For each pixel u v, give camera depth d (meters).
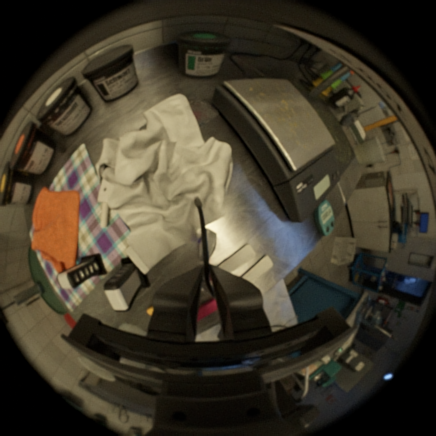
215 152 0.187
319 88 0.201
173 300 0.059
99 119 0.169
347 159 0.299
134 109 0.187
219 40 0.100
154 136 0.147
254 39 0.160
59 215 0.152
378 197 0.878
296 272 1.349
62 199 0.156
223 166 0.172
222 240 0.232
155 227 0.201
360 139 0.353
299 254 0.269
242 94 0.158
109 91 0.135
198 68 0.174
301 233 0.268
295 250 0.266
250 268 0.245
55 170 0.148
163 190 0.173
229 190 0.232
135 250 0.185
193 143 0.213
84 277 0.130
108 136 0.180
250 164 0.239
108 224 0.189
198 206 0.169
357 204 1.266
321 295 0.893
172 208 0.211
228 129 0.228
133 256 0.187
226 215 0.232
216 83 0.219
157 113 0.168
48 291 0.215
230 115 0.200
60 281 0.092
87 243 0.178
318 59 0.231
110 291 0.114
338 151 0.286
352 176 0.325
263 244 0.248
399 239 0.701
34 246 0.094
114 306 0.115
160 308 0.056
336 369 0.328
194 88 0.210
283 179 0.201
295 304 1.013
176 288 0.070
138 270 0.186
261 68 0.243
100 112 0.167
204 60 0.150
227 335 0.062
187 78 0.204
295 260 0.267
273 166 0.203
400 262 0.761
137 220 0.176
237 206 0.236
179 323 0.051
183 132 0.192
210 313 0.219
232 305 0.060
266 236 0.249
